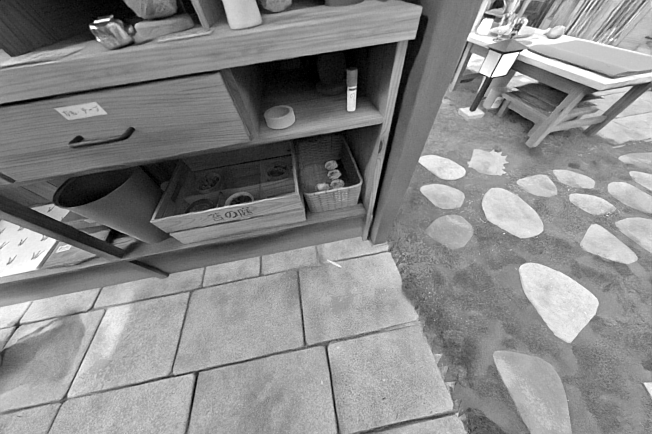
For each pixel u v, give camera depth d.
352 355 0.712
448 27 0.310
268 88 0.630
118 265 0.823
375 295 0.830
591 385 0.614
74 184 0.639
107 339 0.813
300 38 0.304
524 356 0.669
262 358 0.730
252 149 0.865
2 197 0.496
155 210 0.663
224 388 0.685
